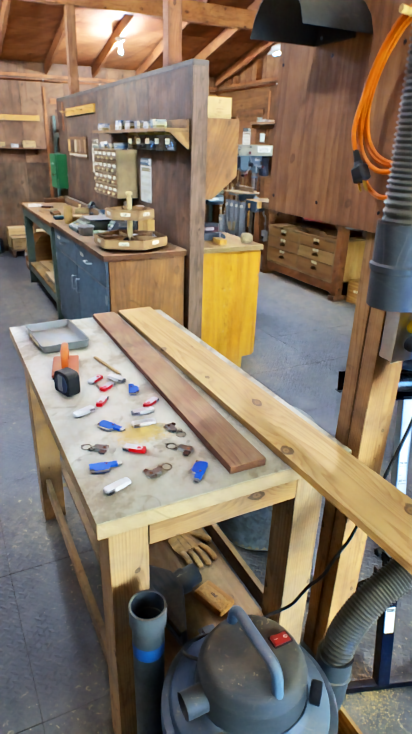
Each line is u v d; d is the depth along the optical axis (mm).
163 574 1540
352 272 5546
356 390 1205
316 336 4430
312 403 3276
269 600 1447
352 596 1107
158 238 3148
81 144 4940
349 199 1095
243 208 7684
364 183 939
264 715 897
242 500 1158
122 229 3600
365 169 932
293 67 1187
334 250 5336
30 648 1649
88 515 1007
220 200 3288
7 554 2023
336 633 1090
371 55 979
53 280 4896
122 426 1277
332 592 1419
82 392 1444
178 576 1528
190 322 3383
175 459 1150
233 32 6143
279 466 1134
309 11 898
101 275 3138
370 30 959
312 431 1240
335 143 1105
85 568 1967
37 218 4877
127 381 1517
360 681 1541
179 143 3072
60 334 1864
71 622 1743
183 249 3224
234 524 2055
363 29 951
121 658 1179
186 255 3219
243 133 7535
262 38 1049
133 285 3147
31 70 6801
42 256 5925
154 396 1432
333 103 1091
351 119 1052
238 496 1088
